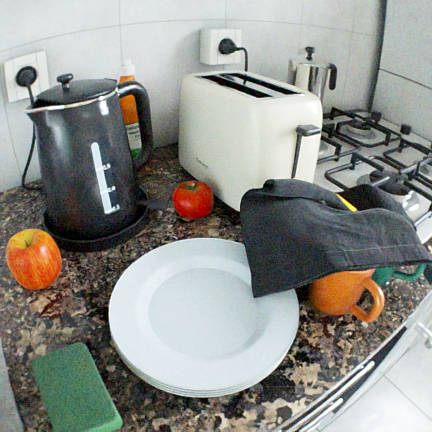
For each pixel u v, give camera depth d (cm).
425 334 54.0
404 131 89.7
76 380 26.6
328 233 36.8
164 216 53.2
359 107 110.4
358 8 83.3
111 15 52.5
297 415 28.7
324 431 100.2
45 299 38.1
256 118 42.6
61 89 37.8
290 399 29.1
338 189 60.7
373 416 102.7
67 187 40.7
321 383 30.4
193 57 67.4
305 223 38.2
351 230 37.5
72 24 49.4
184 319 34.7
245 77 58.1
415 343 123.5
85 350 29.5
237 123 44.7
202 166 56.4
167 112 71.8
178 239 48.6
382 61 97.3
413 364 120.2
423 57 82.5
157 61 63.6
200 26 63.8
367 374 64.9
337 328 36.1
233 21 67.0
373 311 32.4
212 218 53.1
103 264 43.8
